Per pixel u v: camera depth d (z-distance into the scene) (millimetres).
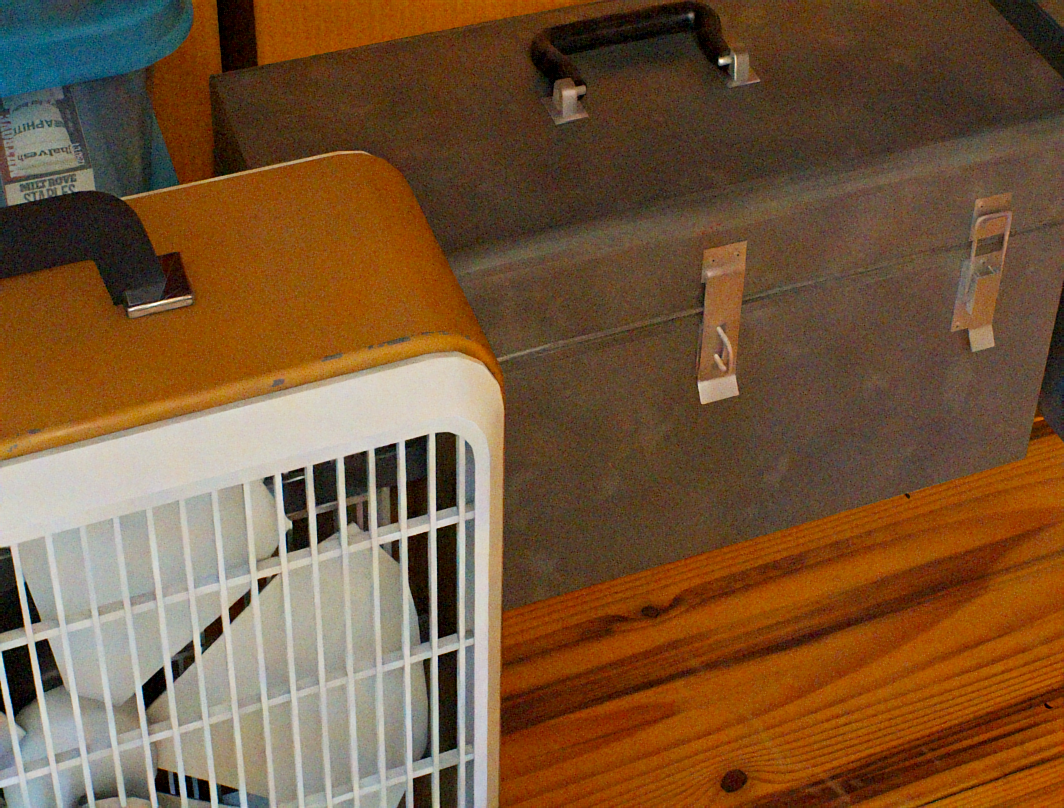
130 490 686
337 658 858
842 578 1203
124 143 1257
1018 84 1162
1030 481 1272
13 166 941
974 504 1254
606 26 1166
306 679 778
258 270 753
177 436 695
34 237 705
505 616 1171
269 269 754
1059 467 1282
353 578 853
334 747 867
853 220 1107
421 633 953
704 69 1164
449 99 1132
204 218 777
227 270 752
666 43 1185
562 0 1330
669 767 1091
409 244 772
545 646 1155
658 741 1105
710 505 1192
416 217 797
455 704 937
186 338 722
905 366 1191
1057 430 1302
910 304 1163
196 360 713
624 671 1142
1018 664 1155
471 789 855
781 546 1221
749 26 1202
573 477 1133
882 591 1195
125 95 1239
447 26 1305
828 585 1198
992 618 1182
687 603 1183
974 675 1148
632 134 1111
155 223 773
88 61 1216
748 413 1160
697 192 1071
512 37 1185
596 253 1048
